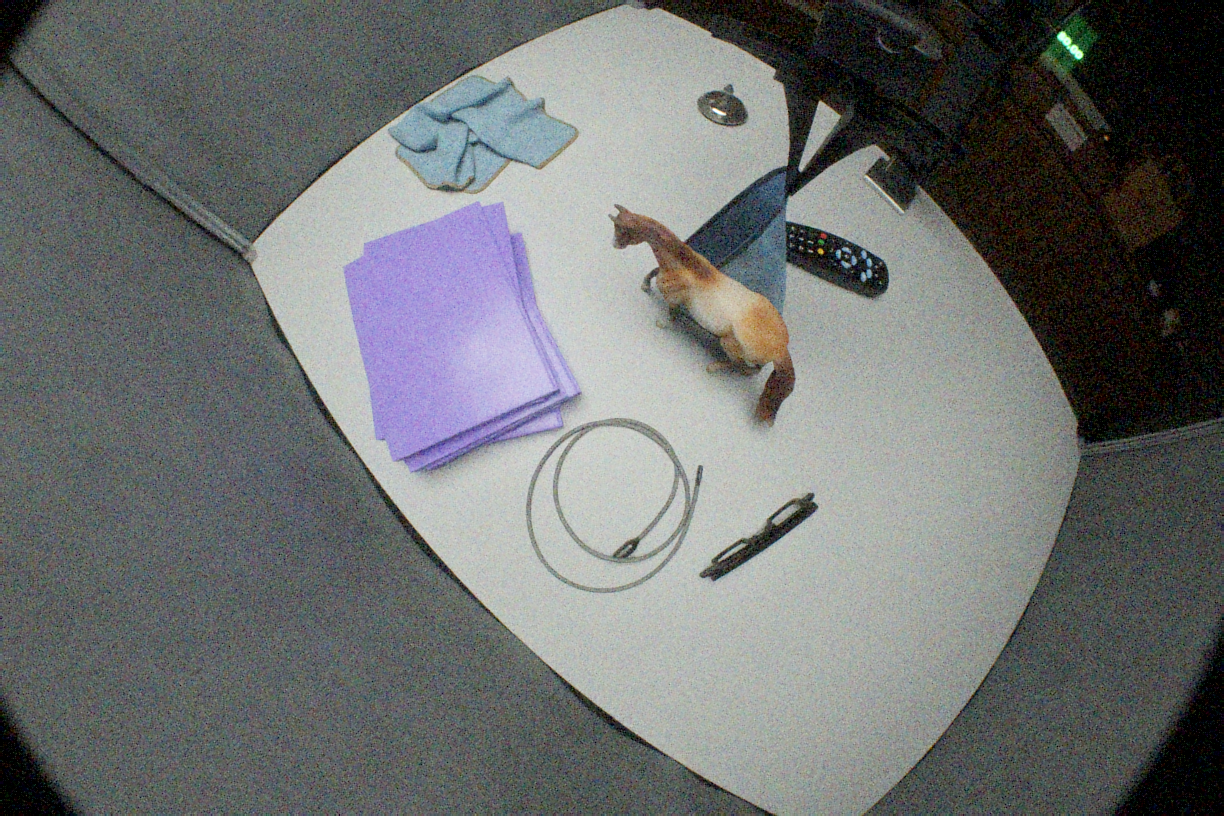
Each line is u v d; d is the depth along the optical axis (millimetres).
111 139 146
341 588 225
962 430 403
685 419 406
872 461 396
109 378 122
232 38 206
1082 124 365
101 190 141
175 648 80
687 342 422
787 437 402
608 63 522
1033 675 235
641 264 441
